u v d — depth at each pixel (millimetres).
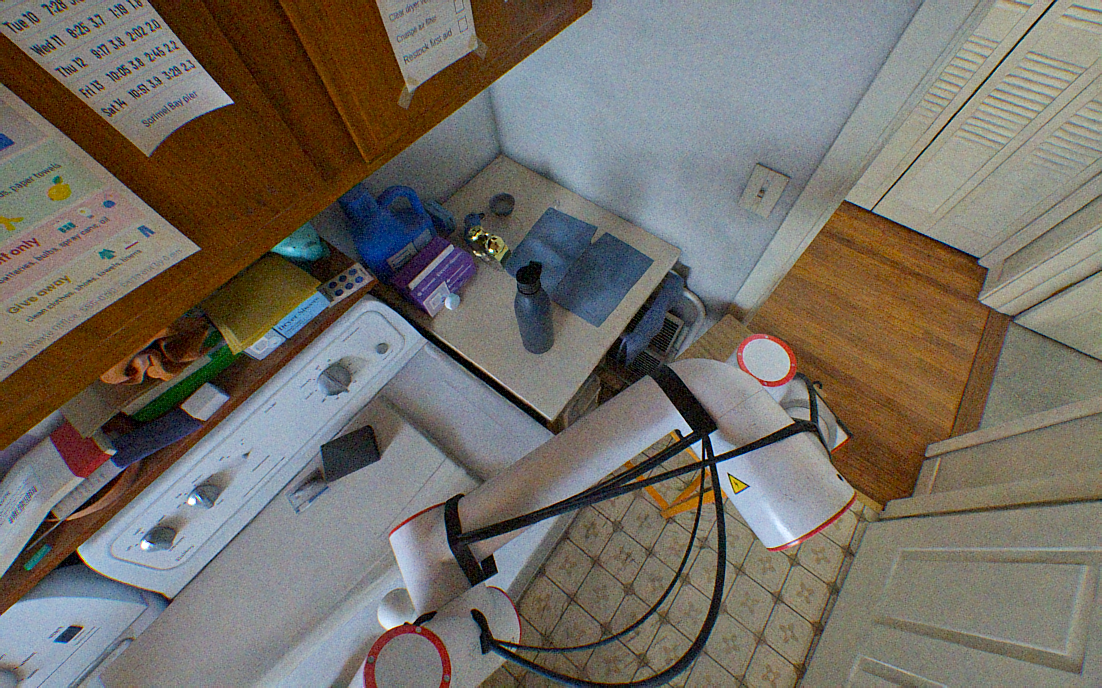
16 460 660
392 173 1058
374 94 531
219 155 431
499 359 1022
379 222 960
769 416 468
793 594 1558
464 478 883
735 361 862
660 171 1015
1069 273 1808
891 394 1914
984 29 1640
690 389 498
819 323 2090
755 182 874
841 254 2288
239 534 847
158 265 430
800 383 833
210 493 789
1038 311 1965
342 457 875
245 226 488
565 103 1042
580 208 1249
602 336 1048
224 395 736
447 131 1131
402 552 486
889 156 2162
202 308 758
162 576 780
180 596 787
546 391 982
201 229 453
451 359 1026
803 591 1562
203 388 729
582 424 520
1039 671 831
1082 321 1889
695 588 1570
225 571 803
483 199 1271
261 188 481
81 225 372
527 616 1536
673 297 1195
